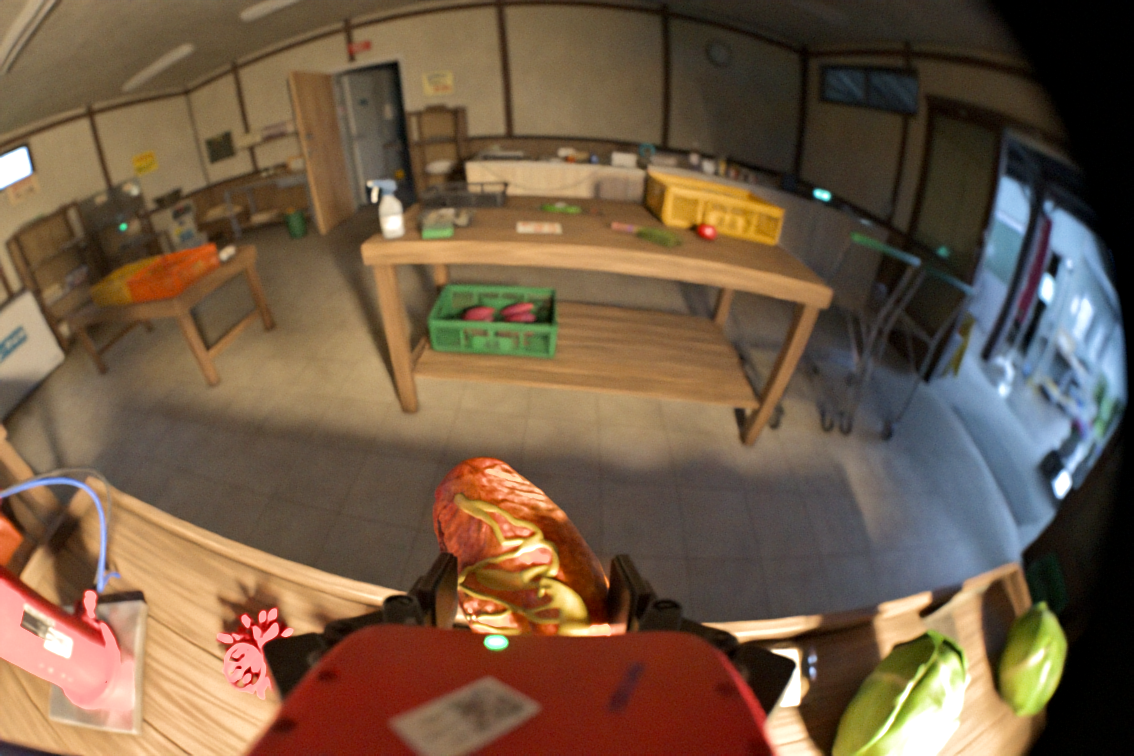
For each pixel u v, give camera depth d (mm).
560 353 1573
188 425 1779
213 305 3008
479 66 3272
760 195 1929
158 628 349
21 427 1999
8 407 2142
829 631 248
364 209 5054
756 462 1255
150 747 231
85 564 411
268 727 50
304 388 1909
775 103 2419
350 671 70
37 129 1946
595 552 1112
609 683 59
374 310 2481
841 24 893
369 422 1671
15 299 2098
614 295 2385
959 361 1247
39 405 2211
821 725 173
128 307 1733
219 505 1377
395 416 1685
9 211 2019
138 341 2731
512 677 66
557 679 63
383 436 1599
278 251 3968
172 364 2305
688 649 67
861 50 990
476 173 2495
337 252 3576
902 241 1457
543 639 83
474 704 57
